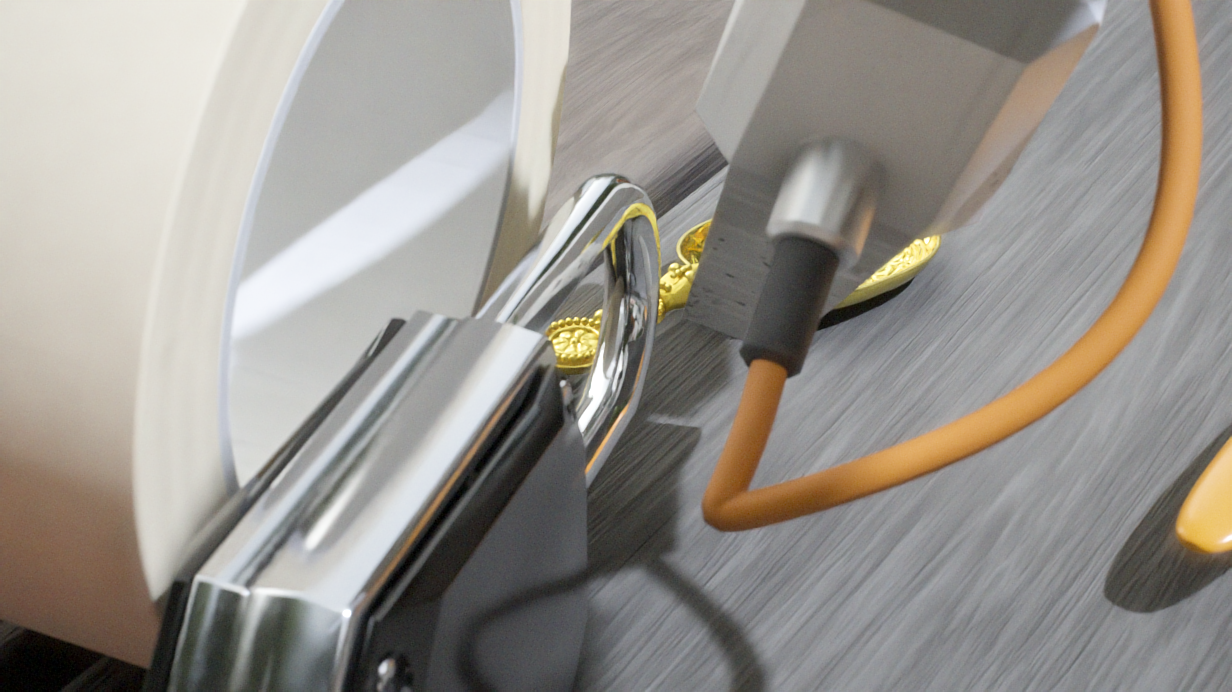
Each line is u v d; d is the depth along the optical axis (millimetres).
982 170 288
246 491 264
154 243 248
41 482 261
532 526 278
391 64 337
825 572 340
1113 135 467
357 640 244
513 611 275
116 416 253
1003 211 439
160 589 268
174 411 260
